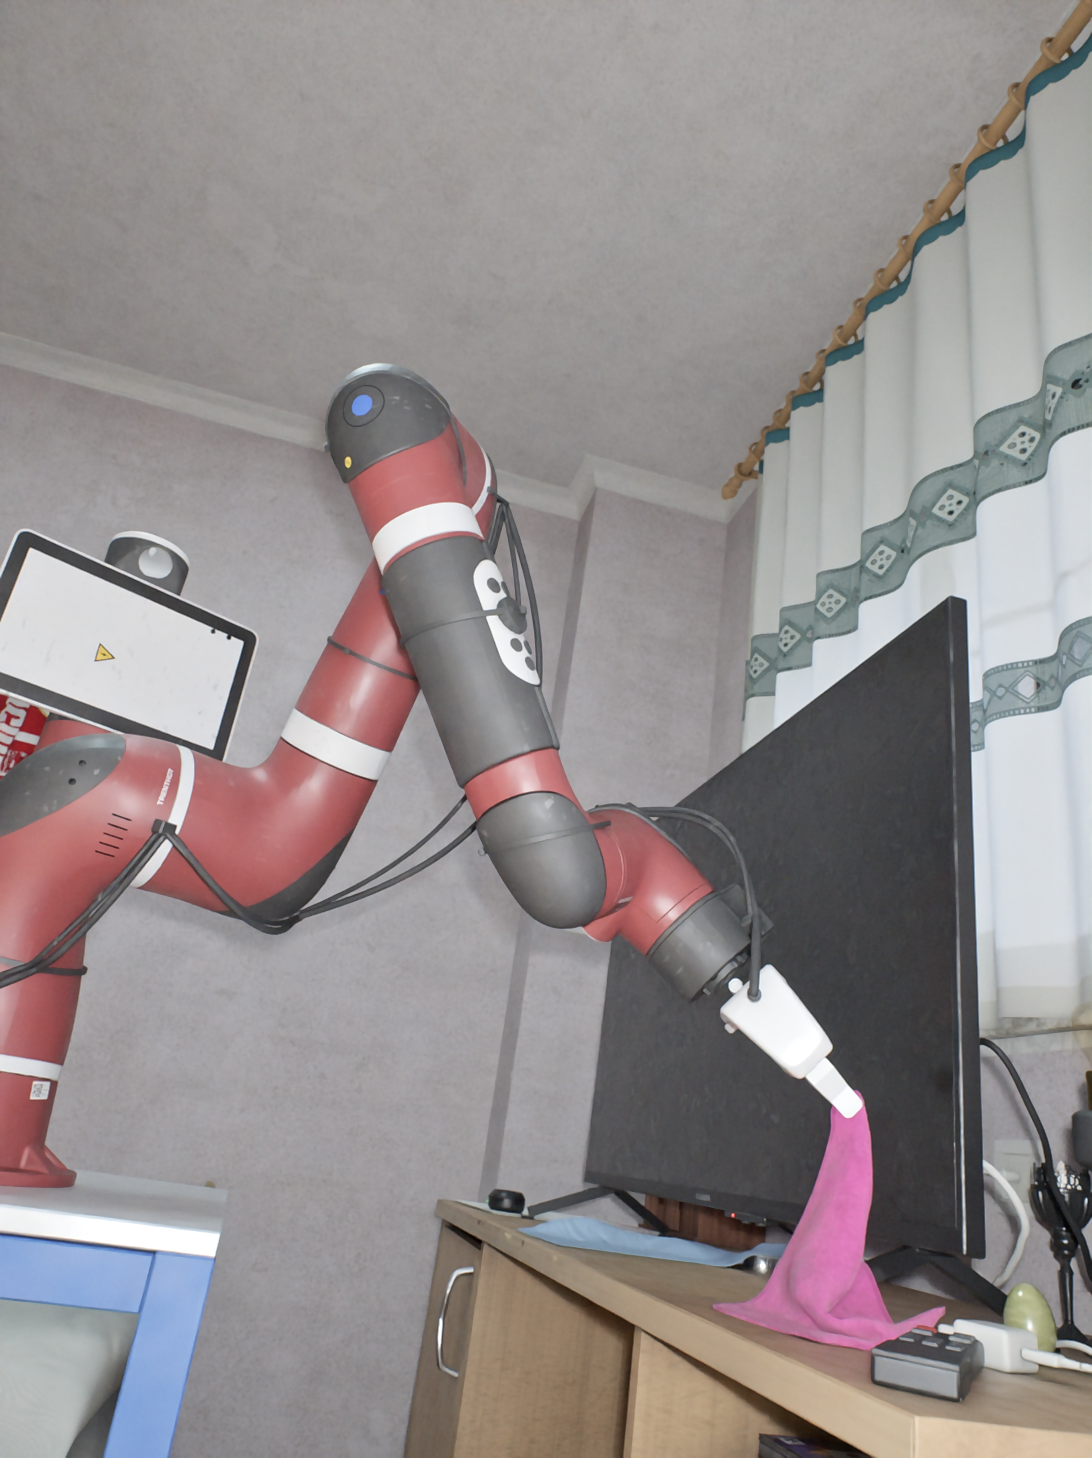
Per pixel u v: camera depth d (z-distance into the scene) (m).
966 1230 0.752
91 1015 2.142
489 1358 1.337
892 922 0.933
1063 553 1.234
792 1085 1.045
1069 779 1.163
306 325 2.414
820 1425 0.528
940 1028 0.830
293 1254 2.082
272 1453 1.956
